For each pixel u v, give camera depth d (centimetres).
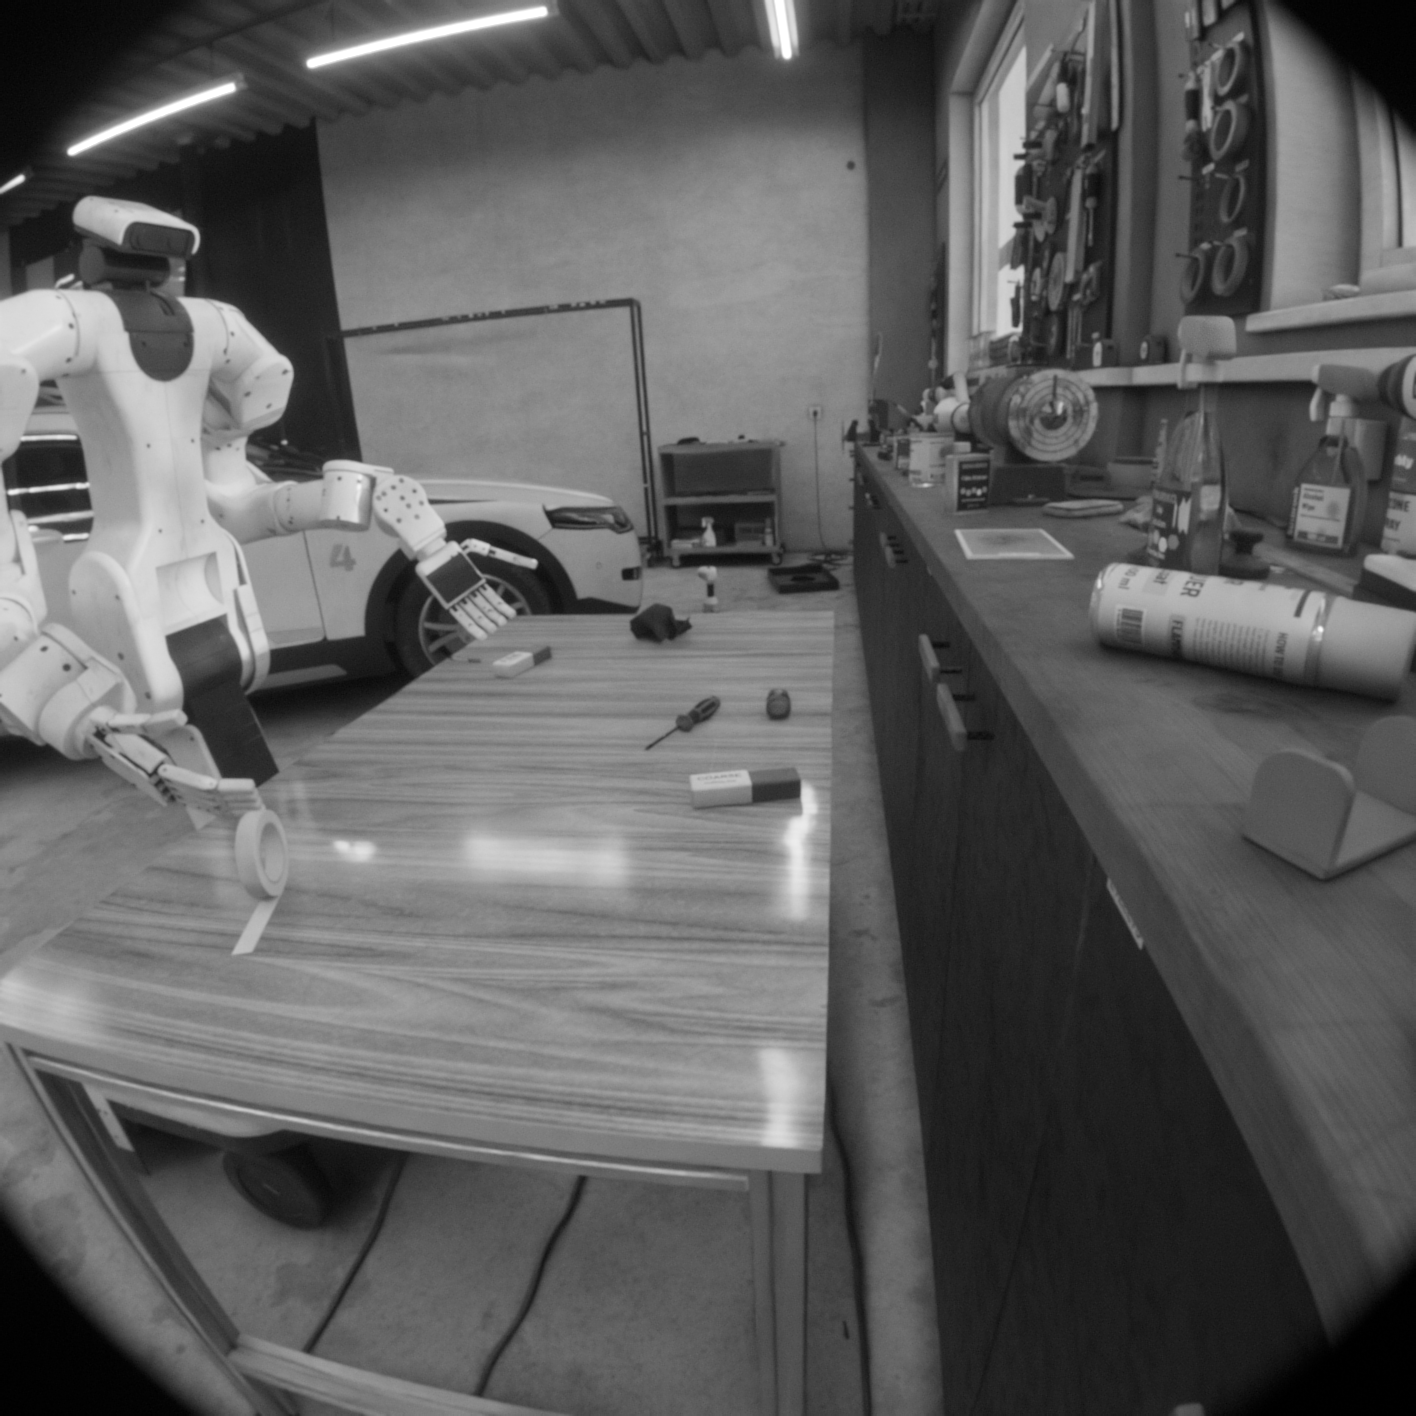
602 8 446.7
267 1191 108.0
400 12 408.4
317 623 294.5
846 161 533.5
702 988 56.6
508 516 312.0
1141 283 171.8
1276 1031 22.9
